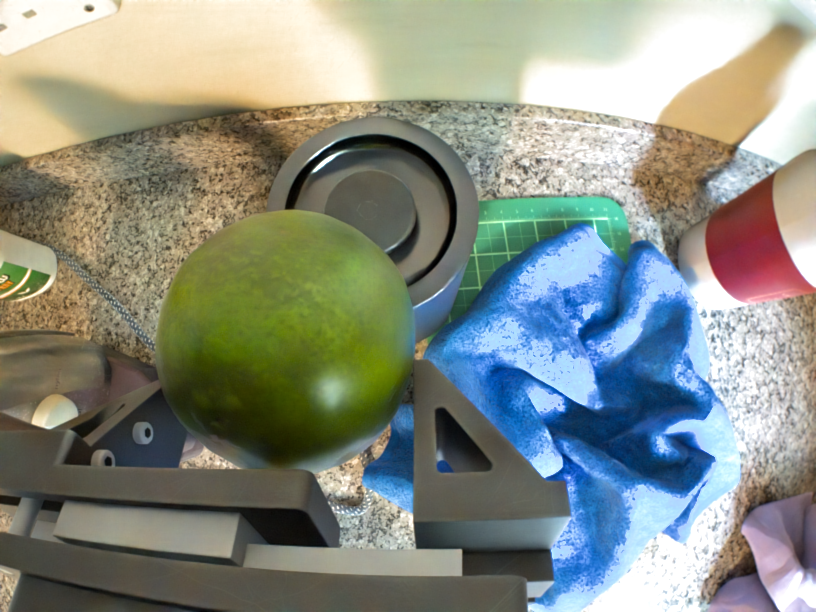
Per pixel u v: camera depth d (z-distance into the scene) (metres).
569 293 0.294
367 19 0.197
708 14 0.107
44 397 0.273
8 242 0.341
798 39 0.062
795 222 0.134
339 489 0.350
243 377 0.093
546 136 0.271
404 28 0.201
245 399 0.095
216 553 0.071
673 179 0.276
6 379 0.245
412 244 0.169
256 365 0.092
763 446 0.260
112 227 0.393
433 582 0.057
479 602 0.053
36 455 0.095
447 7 0.179
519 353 0.280
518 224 0.310
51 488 0.087
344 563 0.070
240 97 0.282
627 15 0.142
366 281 0.097
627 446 0.268
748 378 0.264
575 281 0.293
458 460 0.111
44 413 0.266
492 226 0.315
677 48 0.148
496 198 0.316
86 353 0.324
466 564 0.096
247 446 0.103
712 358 0.274
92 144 0.331
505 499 0.084
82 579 0.072
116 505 0.083
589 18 0.157
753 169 0.212
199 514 0.077
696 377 0.233
